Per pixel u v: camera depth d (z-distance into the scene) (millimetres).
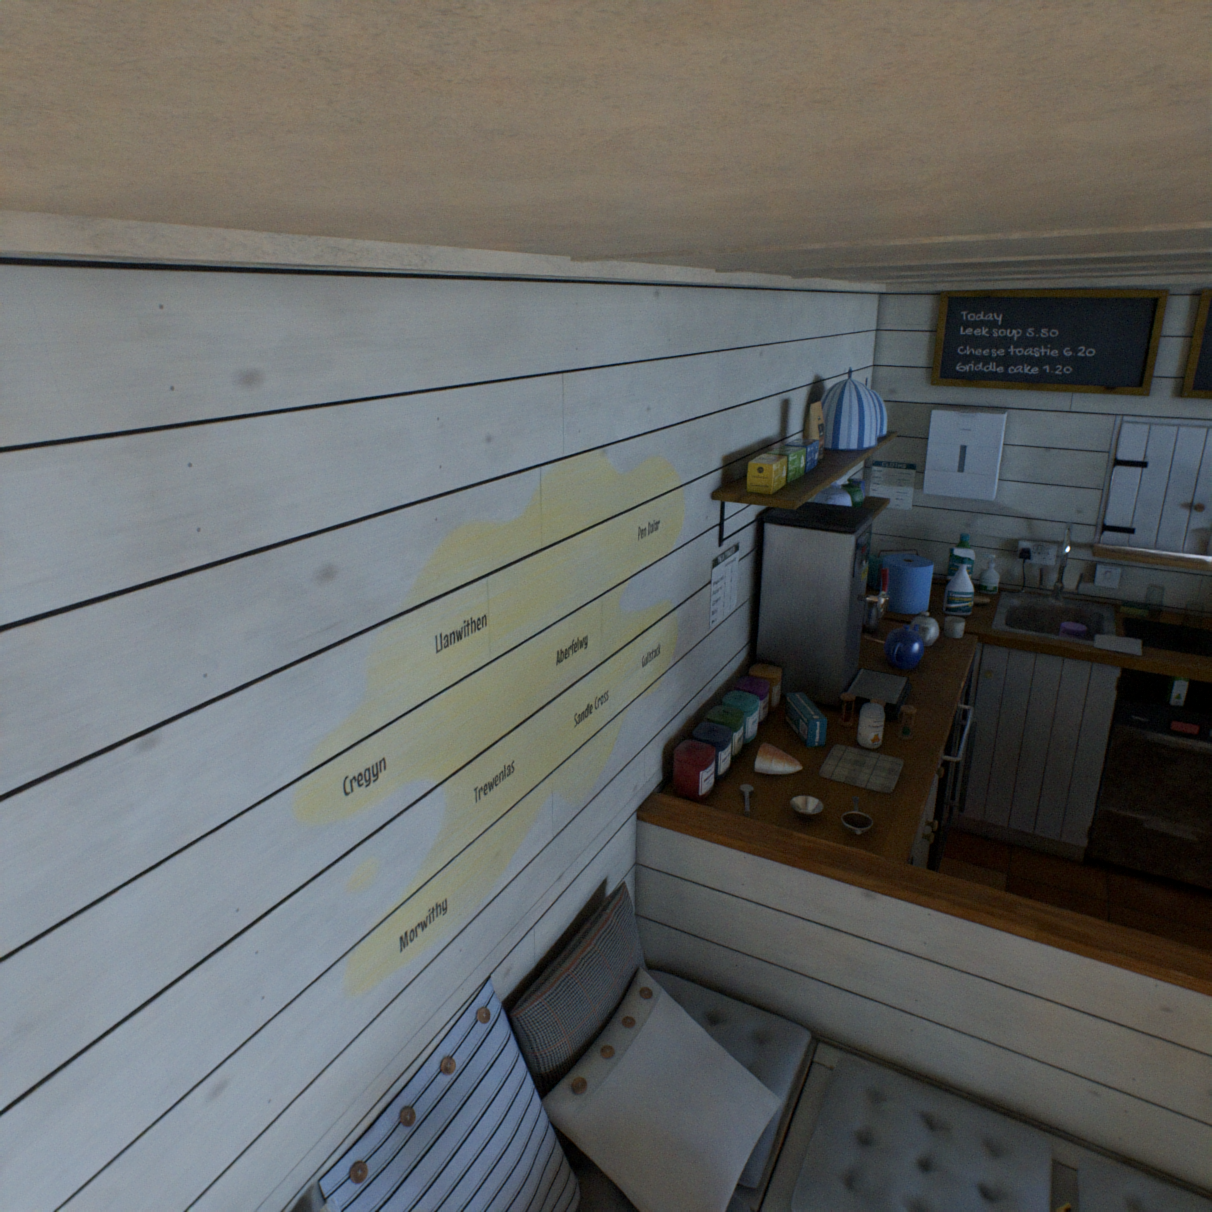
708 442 2151
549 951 1769
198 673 922
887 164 550
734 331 2202
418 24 267
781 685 2680
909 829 2032
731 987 2080
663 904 2114
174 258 803
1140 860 3229
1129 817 3209
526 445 1425
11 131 403
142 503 838
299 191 610
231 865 1000
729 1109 1630
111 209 683
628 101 371
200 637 918
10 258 710
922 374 3686
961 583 3382
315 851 1121
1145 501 3405
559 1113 1550
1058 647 3119
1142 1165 1710
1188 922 3040
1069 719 3188
